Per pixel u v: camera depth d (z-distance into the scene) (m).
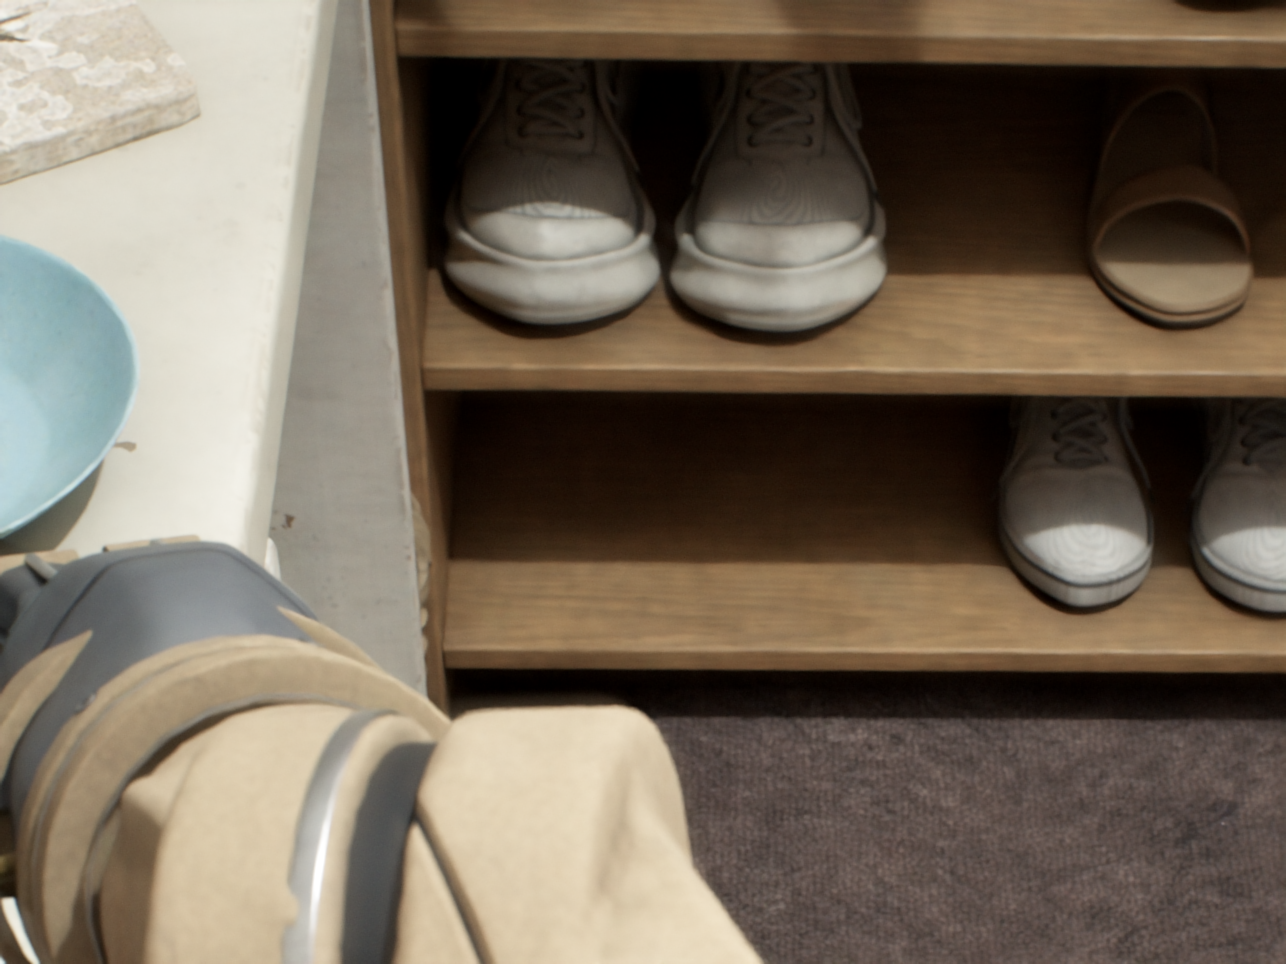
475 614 1.830
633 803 0.323
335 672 0.403
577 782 0.312
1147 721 1.898
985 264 1.732
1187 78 1.727
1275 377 1.682
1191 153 1.779
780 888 1.801
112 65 0.803
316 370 1.300
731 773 1.858
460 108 1.810
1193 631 1.841
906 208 1.763
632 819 0.321
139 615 0.430
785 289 1.648
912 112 1.822
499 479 1.906
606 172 1.683
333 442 1.328
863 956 1.770
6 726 0.432
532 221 1.643
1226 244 1.731
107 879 0.383
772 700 1.899
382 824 0.316
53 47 0.807
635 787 0.325
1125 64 1.537
